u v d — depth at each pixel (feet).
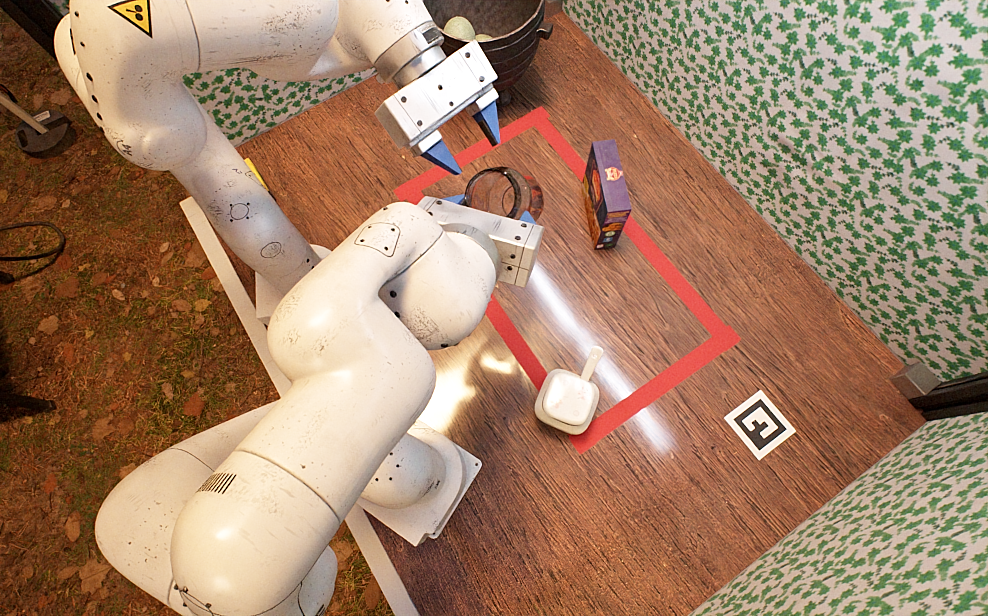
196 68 1.368
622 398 2.650
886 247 2.383
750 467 2.523
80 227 6.156
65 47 1.451
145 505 1.105
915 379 2.527
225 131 3.092
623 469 2.535
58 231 6.103
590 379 2.686
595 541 2.431
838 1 1.981
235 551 0.831
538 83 3.332
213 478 0.924
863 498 2.258
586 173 2.882
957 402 2.392
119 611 4.786
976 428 2.177
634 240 2.943
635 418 2.615
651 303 2.816
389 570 2.421
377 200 3.074
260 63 1.488
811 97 2.296
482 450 2.582
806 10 2.105
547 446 2.580
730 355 2.710
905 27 1.837
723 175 3.054
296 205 3.077
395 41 1.641
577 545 2.427
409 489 1.683
